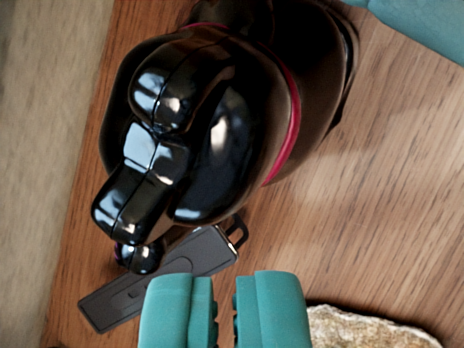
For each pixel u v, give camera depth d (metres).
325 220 0.423
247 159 0.263
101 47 0.474
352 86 0.387
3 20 0.355
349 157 0.402
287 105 0.281
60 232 0.549
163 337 0.094
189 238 0.404
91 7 0.436
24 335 0.571
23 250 0.500
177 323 0.098
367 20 0.370
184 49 0.240
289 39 0.315
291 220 0.432
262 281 0.110
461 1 0.187
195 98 0.231
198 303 0.104
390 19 0.200
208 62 0.239
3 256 0.474
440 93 0.369
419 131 0.381
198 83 0.232
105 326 0.459
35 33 0.389
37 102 0.426
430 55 0.364
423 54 0.365
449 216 0.391
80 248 0.509
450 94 0.367
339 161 0.406
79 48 0.446
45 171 0.478
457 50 0.194
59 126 0.468
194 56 0.238
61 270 0.525
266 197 0.433
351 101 0.390
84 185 0.487
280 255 0.444
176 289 0.108
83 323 0.537
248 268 0.457
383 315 0.431
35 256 0.524
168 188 0.262
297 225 0.432
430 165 0.385
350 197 0.411
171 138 0.245
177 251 0.412
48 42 0.407
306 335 0.096
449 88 0.366
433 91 0.370
